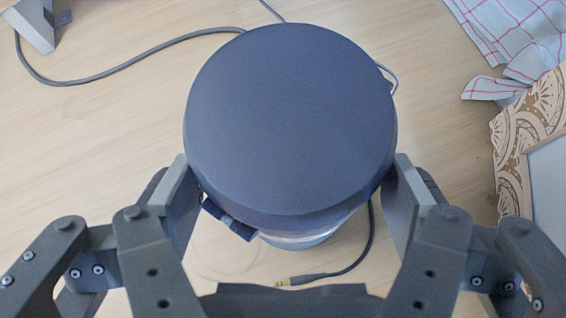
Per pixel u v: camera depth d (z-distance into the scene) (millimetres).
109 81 341
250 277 291
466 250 81
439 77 327
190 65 341
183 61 342
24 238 306
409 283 66
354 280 286
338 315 67
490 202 296
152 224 92
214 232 301
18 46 356
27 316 66
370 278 286
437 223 91
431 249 74
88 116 333
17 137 332
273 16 351
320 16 348
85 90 341
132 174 316
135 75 341
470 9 339
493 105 318
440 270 69
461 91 323
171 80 338
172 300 63
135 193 312
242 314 68
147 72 341
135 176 316
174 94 334
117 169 318
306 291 75
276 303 71
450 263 70
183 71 340
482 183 301
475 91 301
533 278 73
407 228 106
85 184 316
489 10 339
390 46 337
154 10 360
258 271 292
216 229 301
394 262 288
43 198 315
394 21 344
